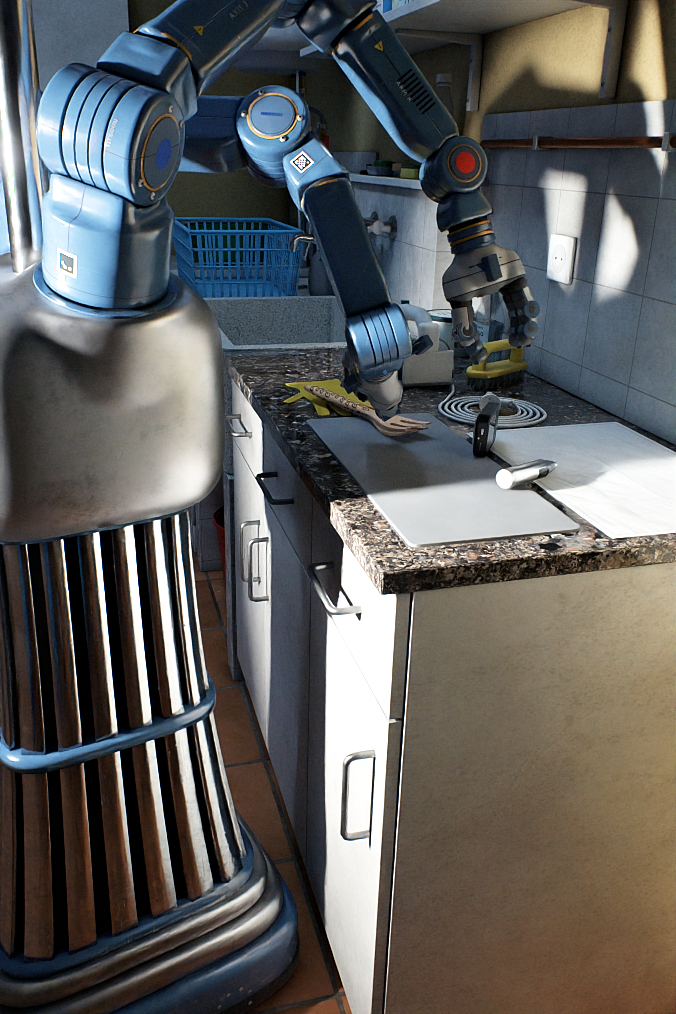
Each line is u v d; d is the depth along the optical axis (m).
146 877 1.241
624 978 1.303
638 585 1.016
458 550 0.961
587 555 0.973
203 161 1.120
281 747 1.676
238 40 0.916
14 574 1.023
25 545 1.011
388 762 1.016
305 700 1.424
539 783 1.095
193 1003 1.270
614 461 1.257
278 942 1.351
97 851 1.204
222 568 2.654
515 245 1.778
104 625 1.090
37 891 1.160
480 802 1.079
